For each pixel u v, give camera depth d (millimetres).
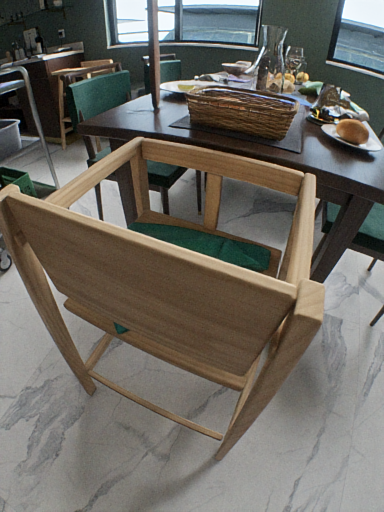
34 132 2316
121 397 780
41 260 326
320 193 519
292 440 670
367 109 1426
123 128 535
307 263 259
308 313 155
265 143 479
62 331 480
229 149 466
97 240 216
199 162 470
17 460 578
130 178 728
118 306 302
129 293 261
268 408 756
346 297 1085
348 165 439
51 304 417
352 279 1163
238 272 180
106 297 300
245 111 463
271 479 585
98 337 942
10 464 564
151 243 199
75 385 796
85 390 739
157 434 696
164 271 203
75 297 363
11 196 251
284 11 1231
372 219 766
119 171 715
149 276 218
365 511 471
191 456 647
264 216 1510
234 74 1230
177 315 248
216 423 726
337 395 767
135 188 584
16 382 773
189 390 809
